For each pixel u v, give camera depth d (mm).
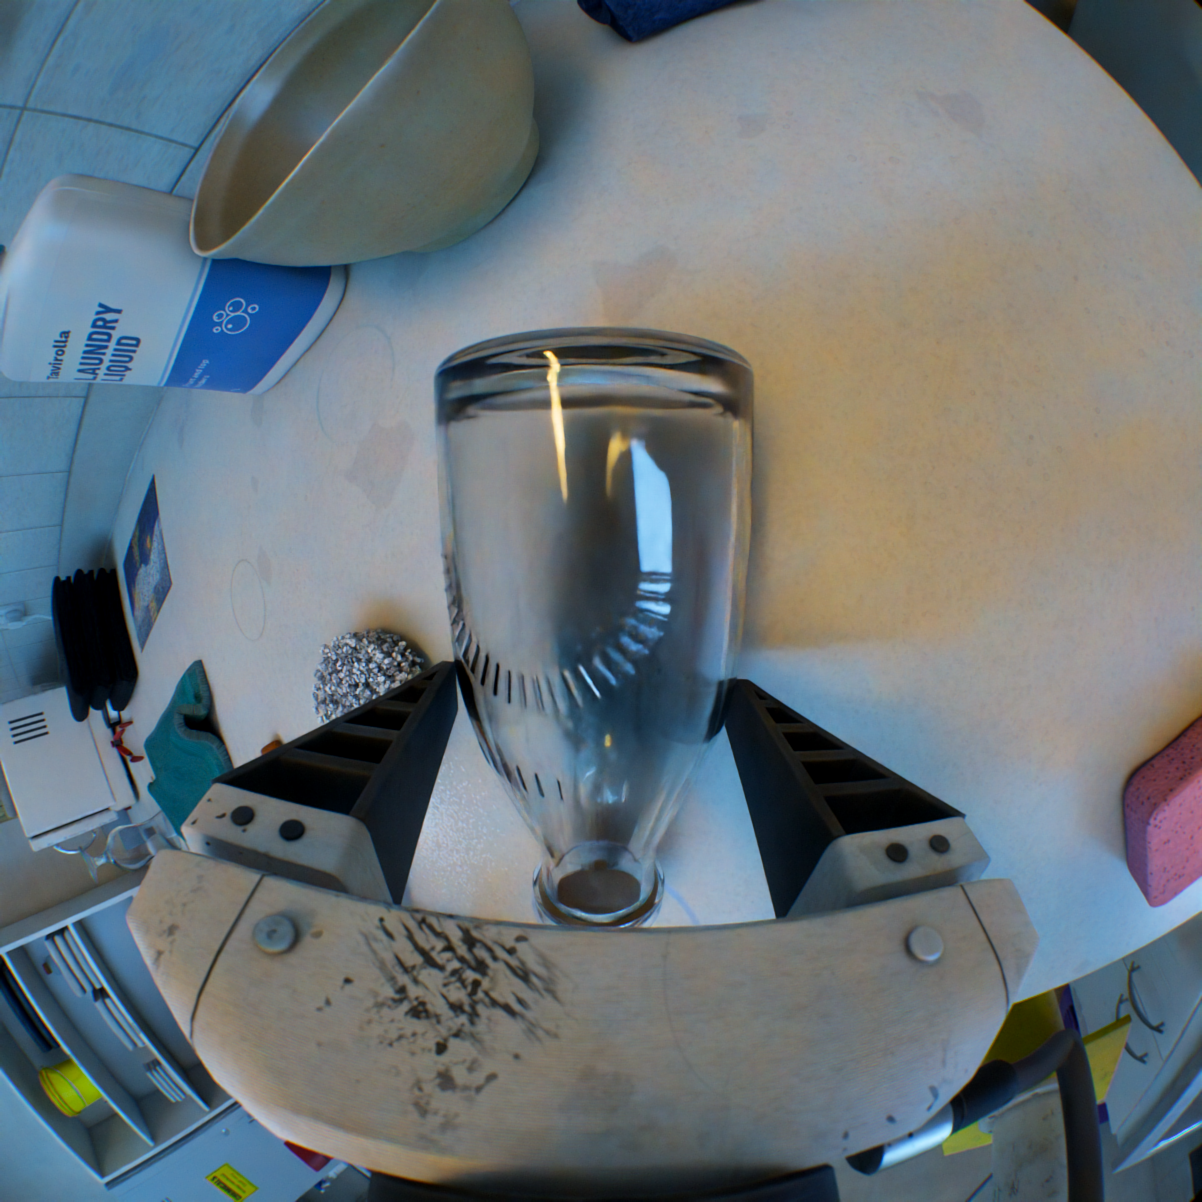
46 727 553
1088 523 104
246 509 286
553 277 171
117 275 109
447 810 237
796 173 125
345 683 218
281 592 275
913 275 117
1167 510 86
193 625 359
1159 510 88
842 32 92
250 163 136
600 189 156
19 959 428
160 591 398
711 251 145
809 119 115
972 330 113
